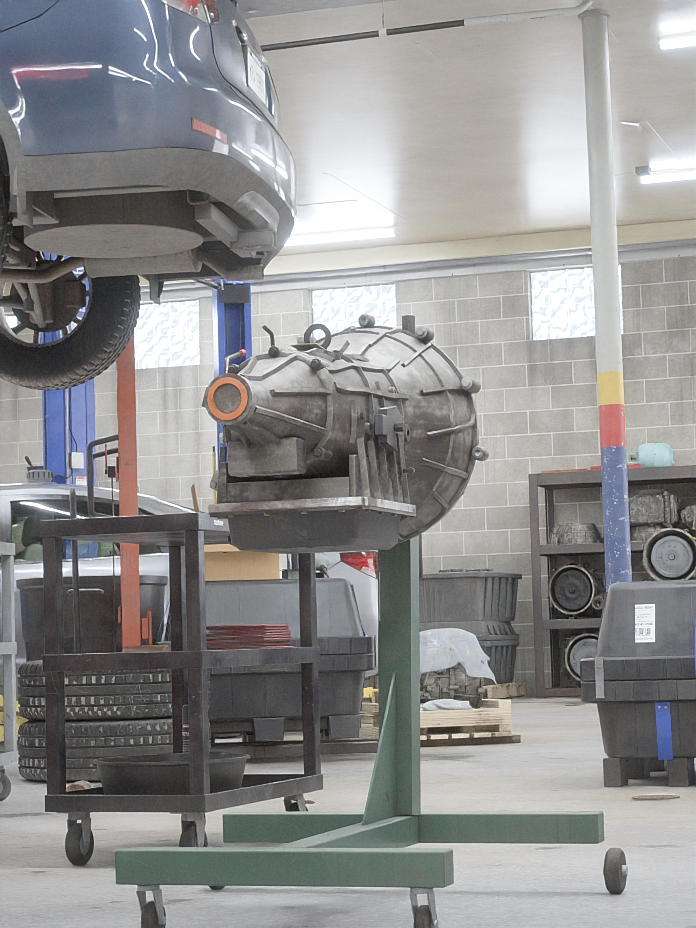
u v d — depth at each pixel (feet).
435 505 13.774
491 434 61.599
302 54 41.498
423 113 46.428
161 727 27.120
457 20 37.010
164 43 23.056
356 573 39.405
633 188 54.880
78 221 24.935
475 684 34.095
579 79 43.948
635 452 59.006
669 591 23.616
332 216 57.411
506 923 12.687
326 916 13.242
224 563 30.245
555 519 60.835
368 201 55.579
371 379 12.951
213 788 16.839
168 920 13.262
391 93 44.652
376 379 13.049
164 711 27.218
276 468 12.156
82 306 28.911
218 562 30.237
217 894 14.568
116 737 26.904
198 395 64.585
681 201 56.711
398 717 14.294
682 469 57.689
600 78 38.930
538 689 58.522
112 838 19.059
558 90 44.789
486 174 52.731
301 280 63.617
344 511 12.400
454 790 23.855
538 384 61.256
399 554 14.461
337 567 39.321
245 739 34.379
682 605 23.512
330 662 29.976
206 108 23.309
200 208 24.254
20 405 66.467
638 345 60.409
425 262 61.811
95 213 24.902
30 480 48.016
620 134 48.897
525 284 61.575
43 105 22.998
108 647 32.805
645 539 58.007
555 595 59.138
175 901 14.237
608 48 39.478
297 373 12.273
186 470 64.547
